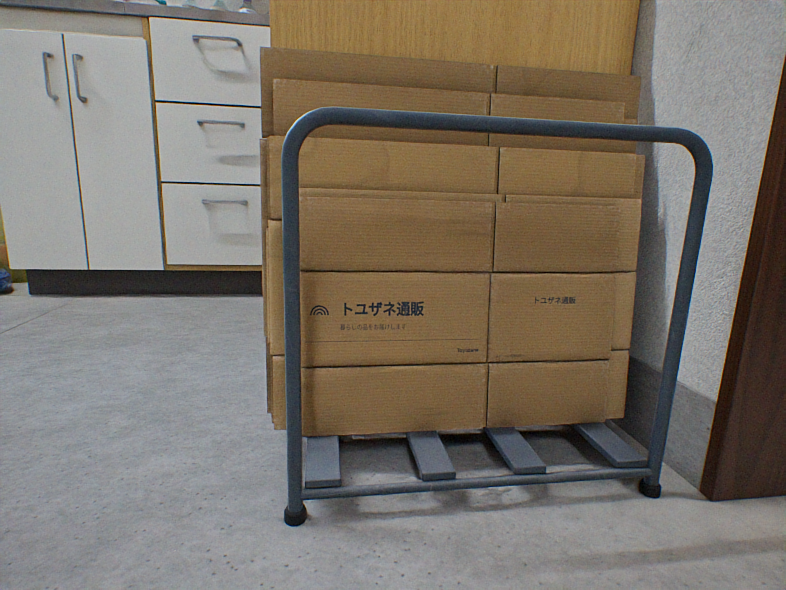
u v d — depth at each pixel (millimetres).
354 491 500
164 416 715
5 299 1390
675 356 522
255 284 1560
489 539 481
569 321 618
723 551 475
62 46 1271
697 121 580
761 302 501
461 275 587
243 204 1430
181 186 1394
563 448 661
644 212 675
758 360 517
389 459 620
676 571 447
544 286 607
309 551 457
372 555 455
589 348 627
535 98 613
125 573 424
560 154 604
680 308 510
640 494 563
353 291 569
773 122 476
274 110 565
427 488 512
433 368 596
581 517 519
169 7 1289
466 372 604
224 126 1376
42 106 1294
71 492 533
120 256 1411
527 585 425
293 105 568
